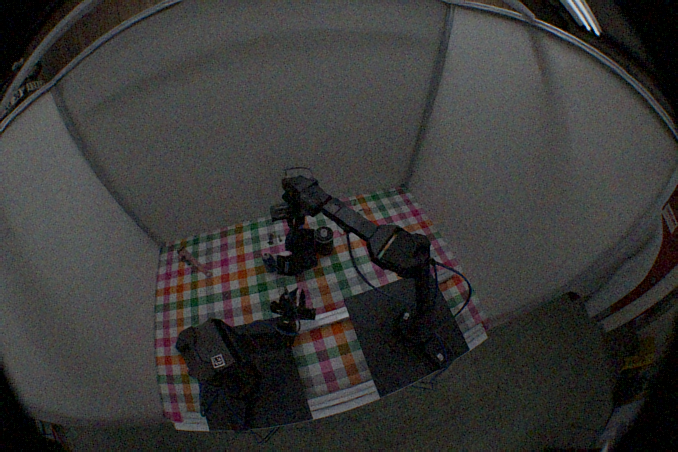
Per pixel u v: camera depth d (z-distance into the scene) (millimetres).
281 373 585
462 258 848
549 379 888
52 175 250
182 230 905
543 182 411
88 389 197
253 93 569
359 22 466
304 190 511
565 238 364
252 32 416
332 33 482
